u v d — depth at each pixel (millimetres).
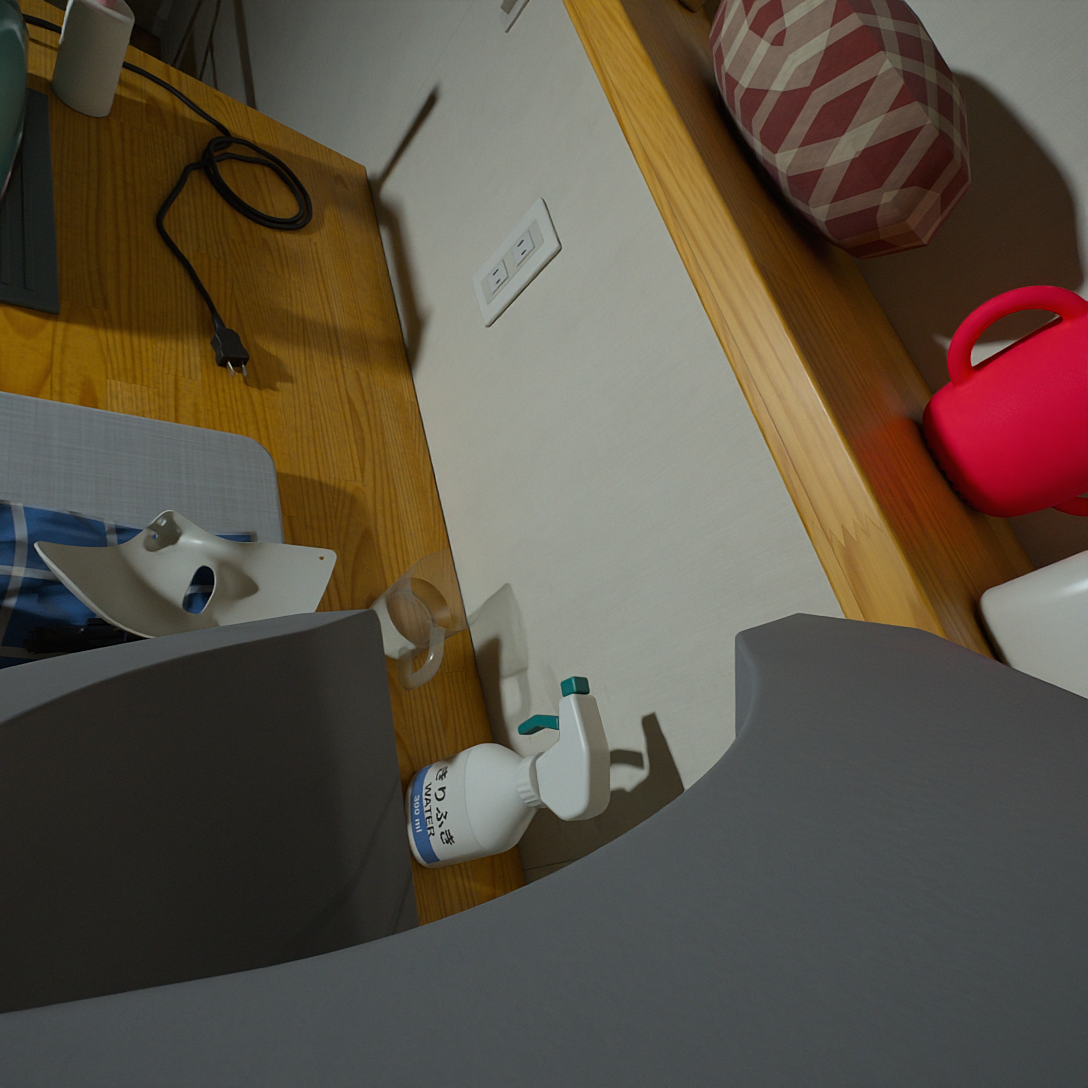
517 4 710
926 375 389
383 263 874
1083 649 193
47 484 452
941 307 386
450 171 787
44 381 516
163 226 655
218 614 463
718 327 252
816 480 219
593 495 575
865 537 206
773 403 233
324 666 77
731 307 248
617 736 535
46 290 544
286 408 659
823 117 281
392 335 819
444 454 746
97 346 558
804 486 222
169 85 752
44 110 625
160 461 513
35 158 594
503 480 666
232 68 1491
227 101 816
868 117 276
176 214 680
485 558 677
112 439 496
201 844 62
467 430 718
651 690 514
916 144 277
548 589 606
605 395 575
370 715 93
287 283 740
